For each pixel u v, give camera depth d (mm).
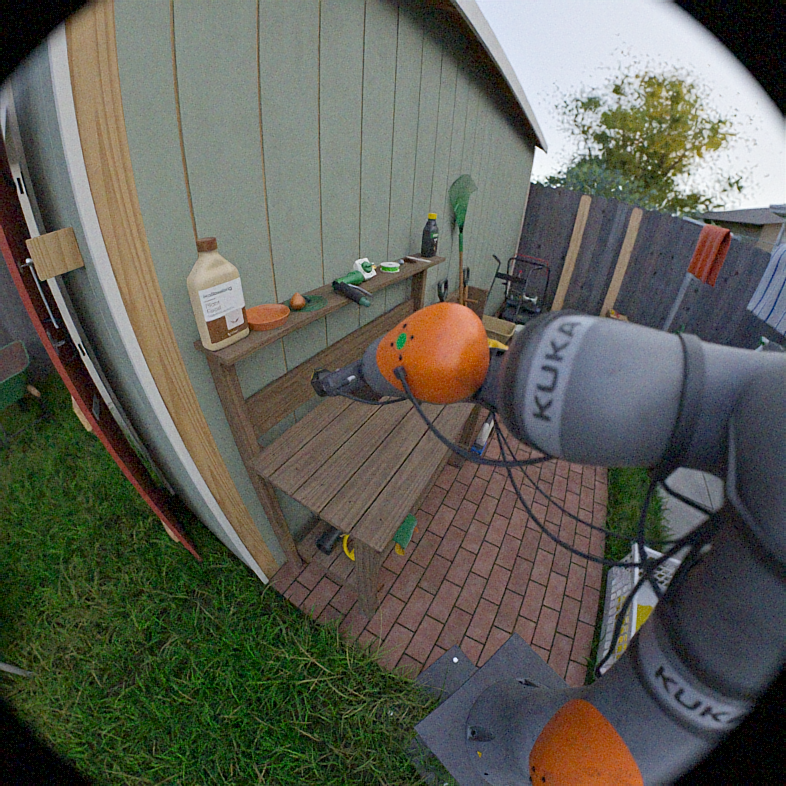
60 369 596
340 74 626
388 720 837
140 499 1448
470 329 334
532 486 1782
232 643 981
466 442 1779
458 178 1478
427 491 1501
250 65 442
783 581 70
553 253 3836
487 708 442
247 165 562
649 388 175
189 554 1292
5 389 1506
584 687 334
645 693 157
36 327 515
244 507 981
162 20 273
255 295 739
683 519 1494
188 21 304
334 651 1023
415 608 1219
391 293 1354
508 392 252
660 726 132
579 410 200
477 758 378
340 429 930
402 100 875
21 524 1234
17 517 1170
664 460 187
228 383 672
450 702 490
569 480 1812
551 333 231
